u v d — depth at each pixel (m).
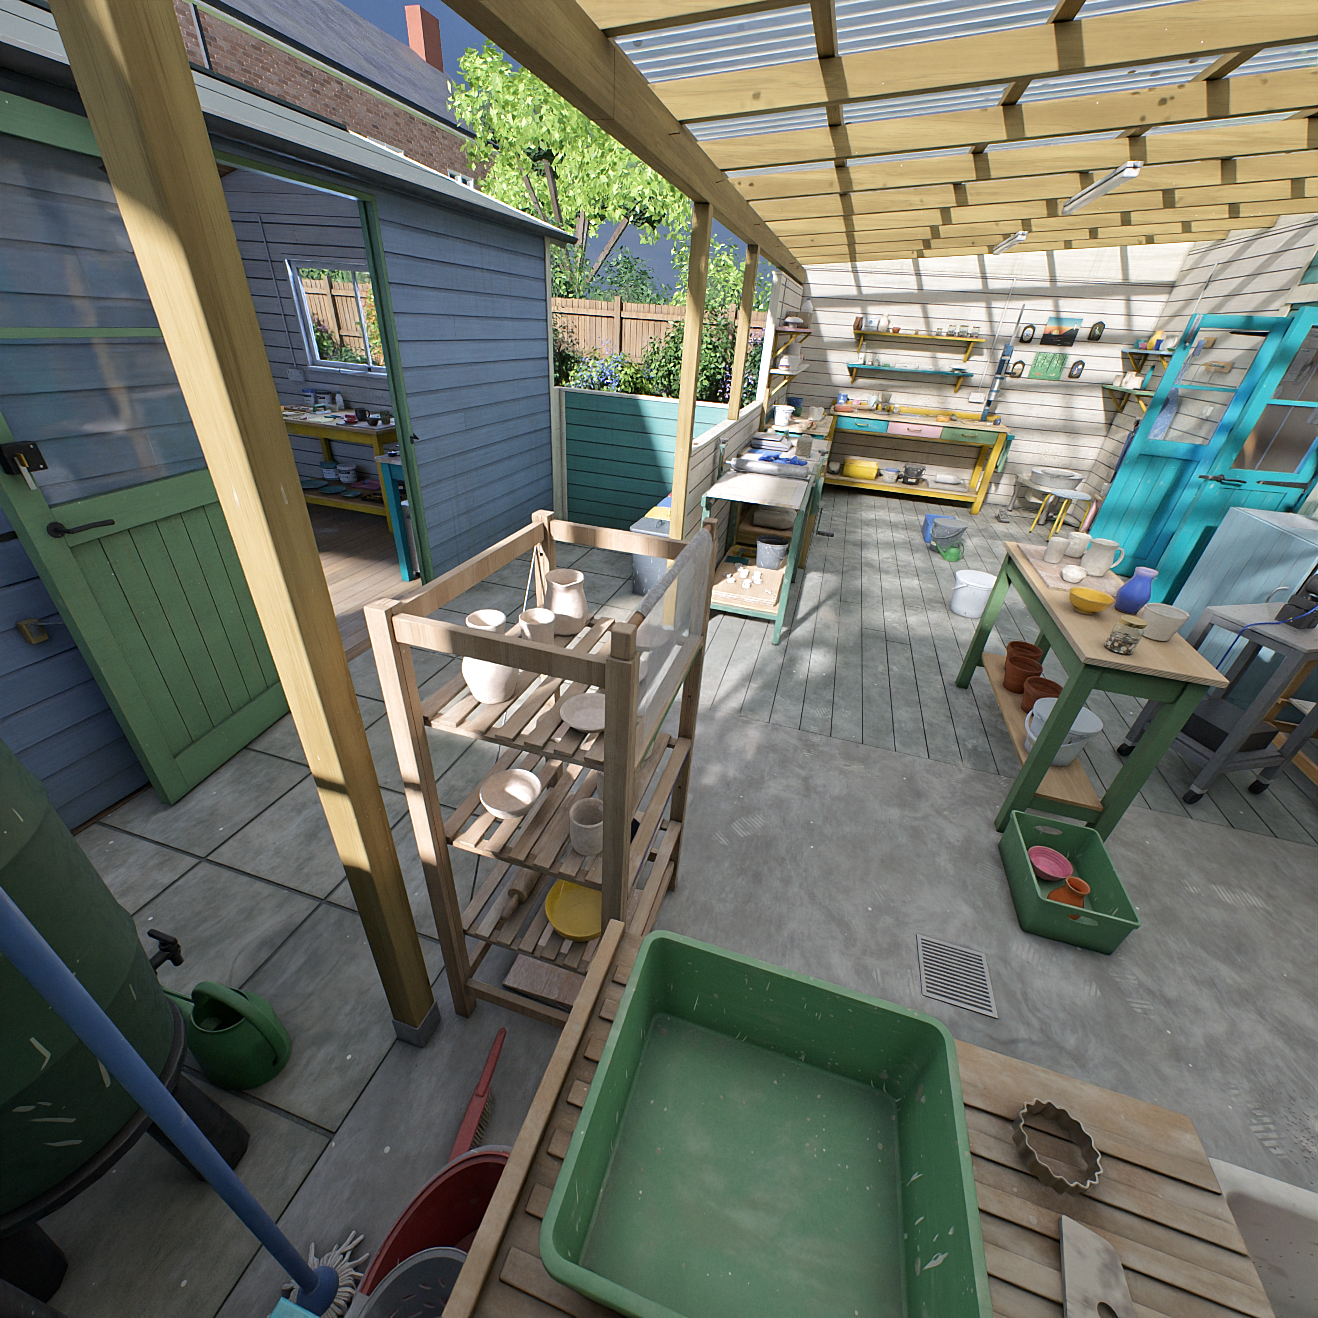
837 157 2.264
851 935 1.792
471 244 3.218
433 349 3.094
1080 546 2.544
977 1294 0.409
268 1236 0.867
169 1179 1.210
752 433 4.824
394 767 2.306
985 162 2.617
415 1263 0.928
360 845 1.067
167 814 2.031
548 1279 0.491
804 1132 0.588
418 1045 1.441
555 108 9.500
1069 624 1.981
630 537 1.329
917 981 1.679
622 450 4.623
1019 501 6.597
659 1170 0.555
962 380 6.204
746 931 1.780
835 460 6.953
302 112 3.750
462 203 2.828
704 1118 0.593
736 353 3.754
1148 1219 0.554
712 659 3.205
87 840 1.918
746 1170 0.559
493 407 3.728
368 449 5.084
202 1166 0.724
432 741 2.457
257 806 2.087
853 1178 0.559
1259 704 2.161
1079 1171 0.580
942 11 1.544
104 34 0.520
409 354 2.935
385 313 2.769
